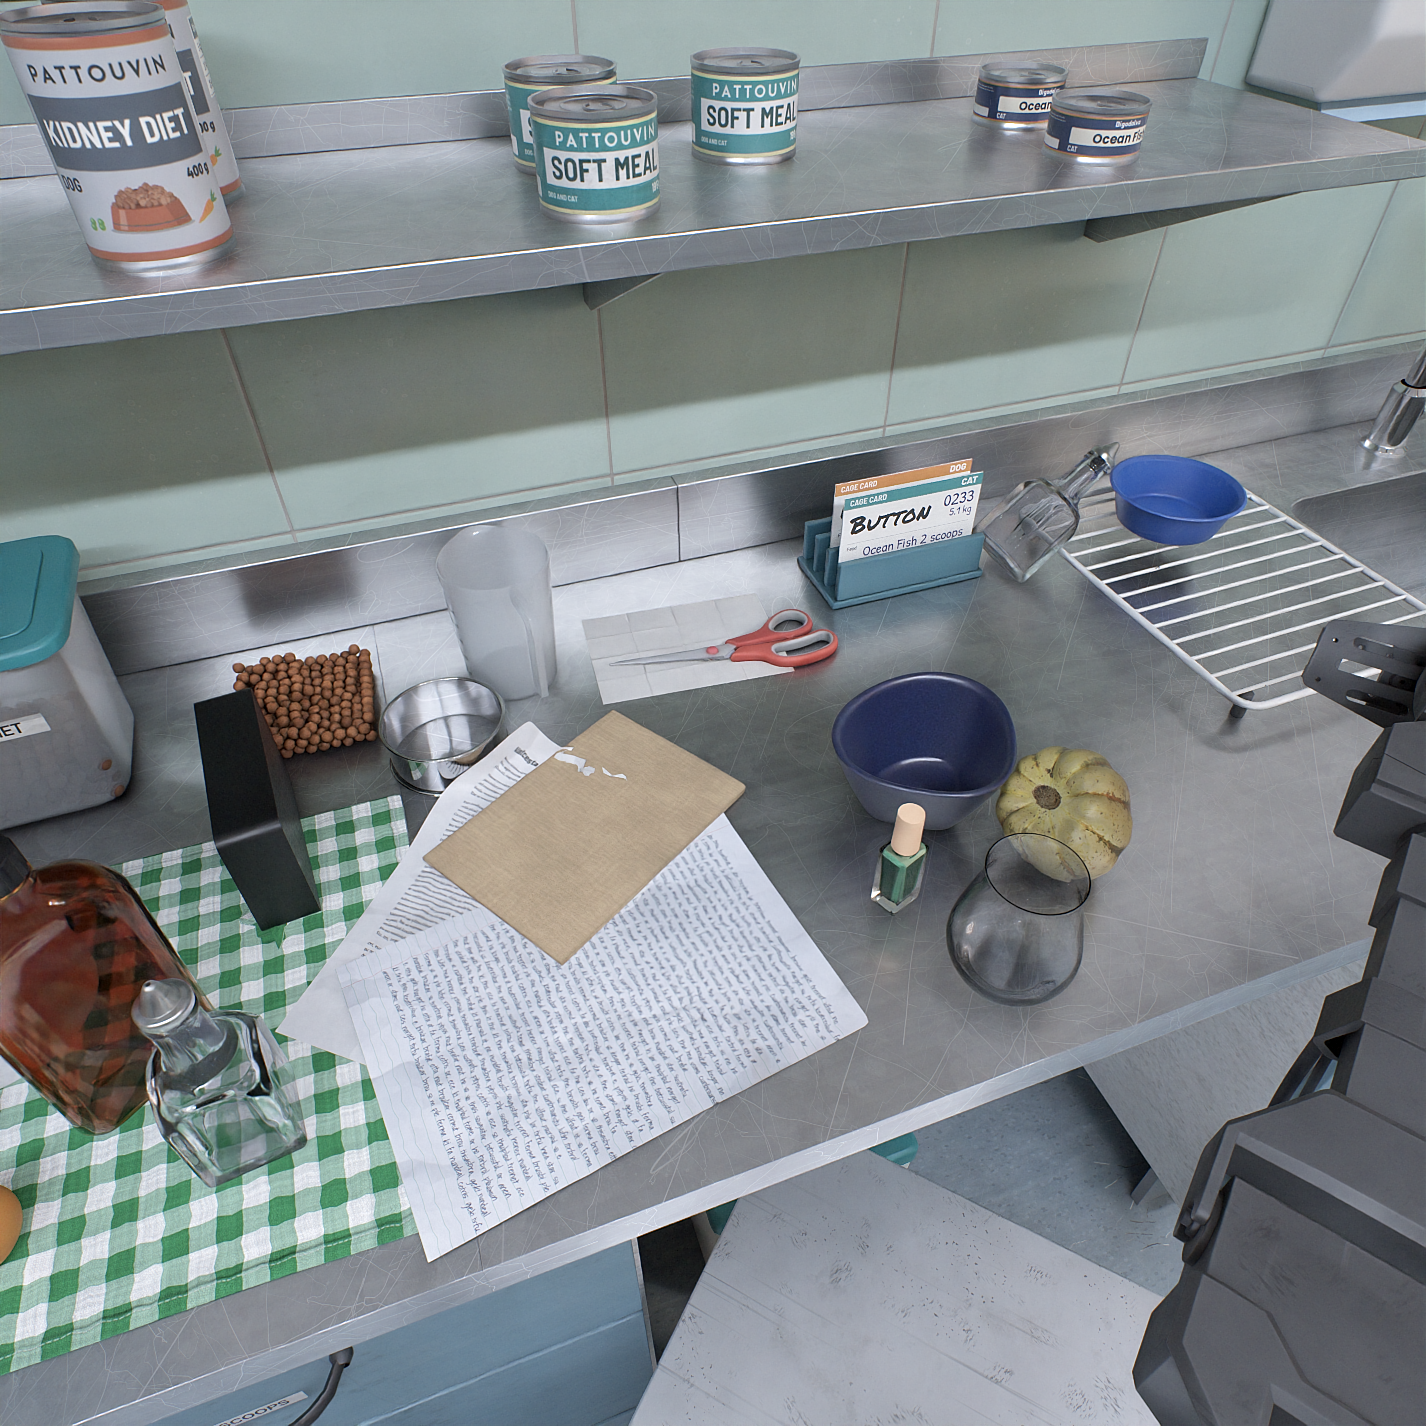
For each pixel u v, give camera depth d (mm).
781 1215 721
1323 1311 285
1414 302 1183
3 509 786
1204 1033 1173
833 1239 709
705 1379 646
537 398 880
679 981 655
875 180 645
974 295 967
